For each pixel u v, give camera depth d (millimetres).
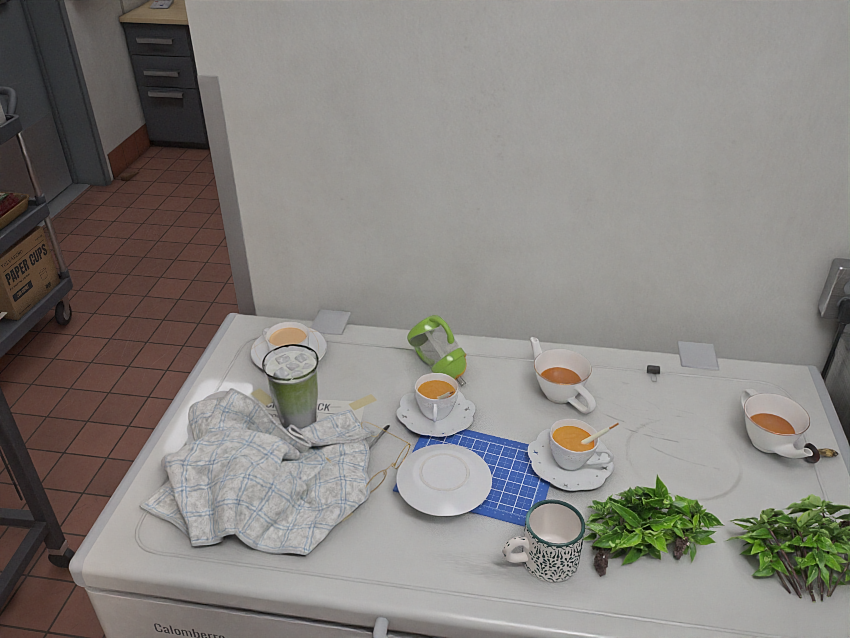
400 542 1181
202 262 3512
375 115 1460
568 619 1072
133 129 4391
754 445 1341
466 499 1187
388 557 1159
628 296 1600
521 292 1636
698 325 1613
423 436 1363
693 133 1383
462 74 1388
